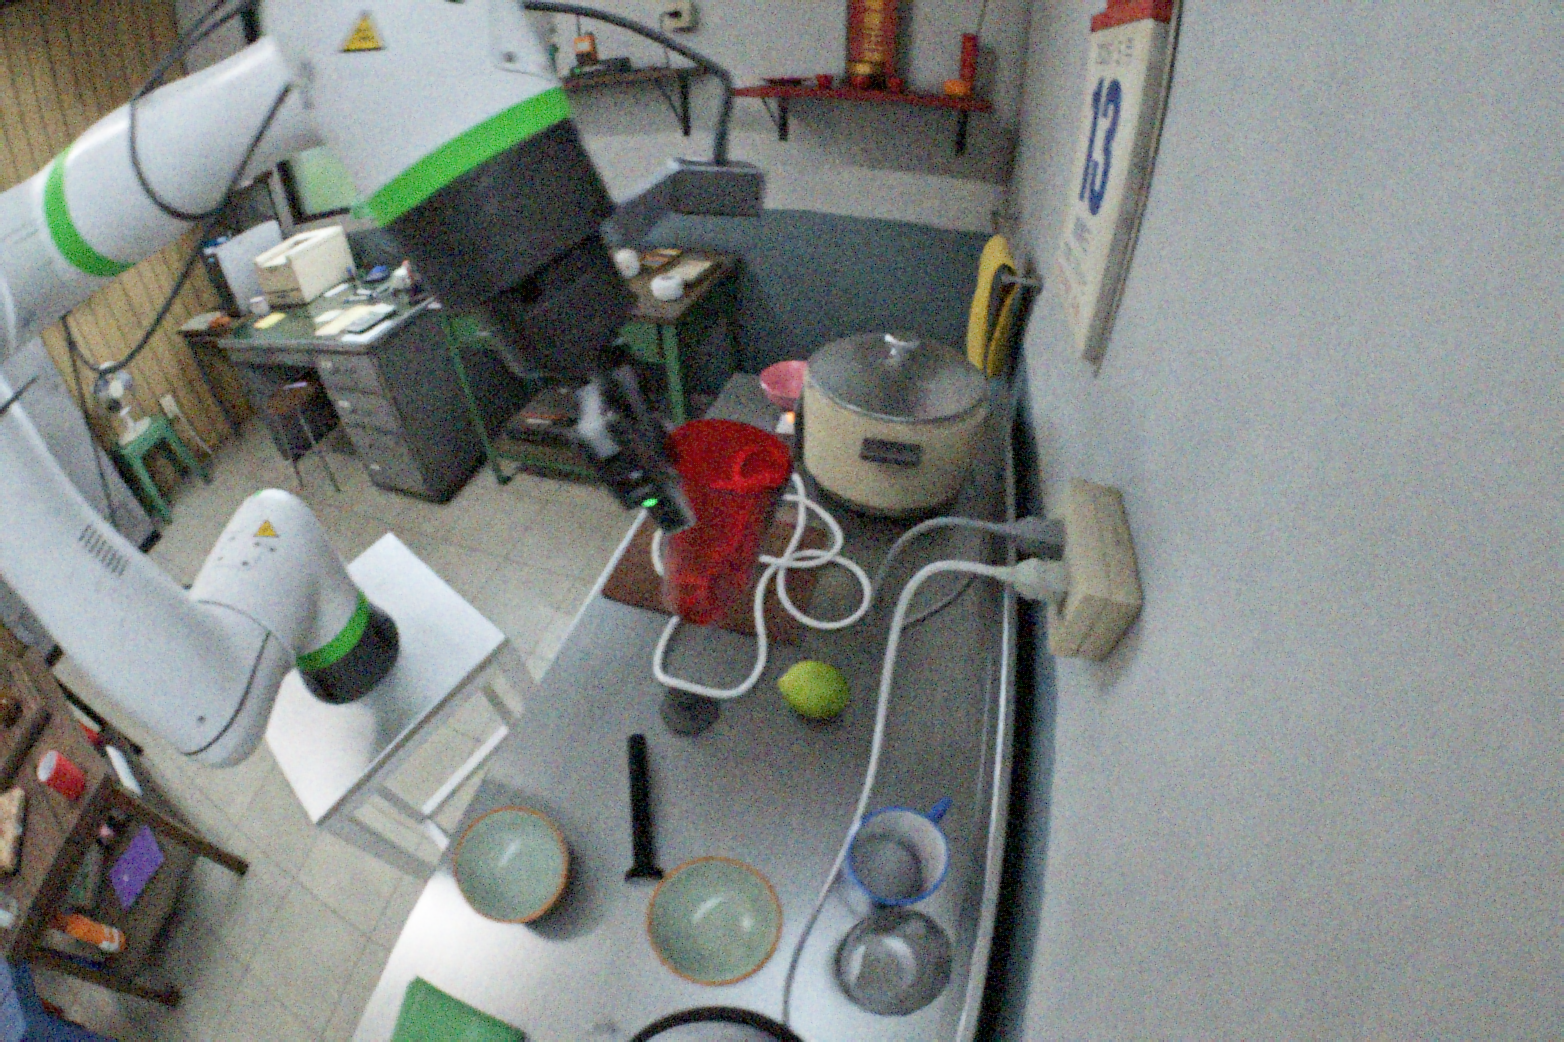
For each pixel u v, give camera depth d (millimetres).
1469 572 89
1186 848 205
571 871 454
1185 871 198
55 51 766
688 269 1611
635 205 242
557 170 206
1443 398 103
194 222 271
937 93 1256
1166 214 346
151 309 1855
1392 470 128
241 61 198
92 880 681
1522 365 70
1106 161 440
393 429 1778
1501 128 58
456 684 618
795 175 1536
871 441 665
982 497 814
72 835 528
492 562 1832
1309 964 103
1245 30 196
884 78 1173
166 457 2121
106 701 1264
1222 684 219
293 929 919
